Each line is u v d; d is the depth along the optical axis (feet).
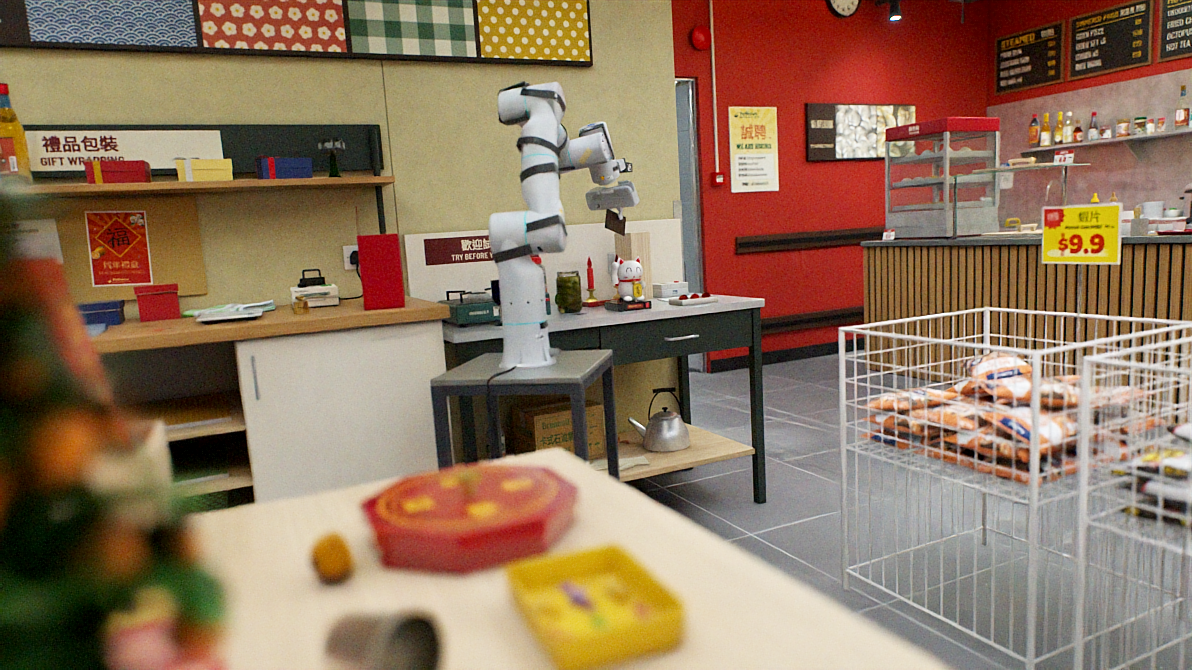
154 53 8.387
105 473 2.877
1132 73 18.534
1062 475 6.055
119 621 1.265
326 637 2.198
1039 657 6.304
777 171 19.170
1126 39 18.496
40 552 1.033
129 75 8.312
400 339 7.607
